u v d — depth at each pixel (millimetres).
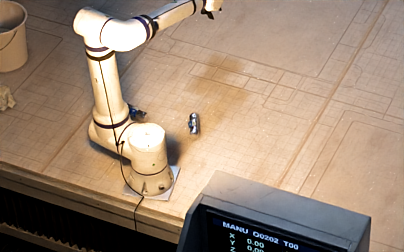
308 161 5296
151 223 5062
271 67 5799
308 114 5540
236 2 6205
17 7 5712
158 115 5500
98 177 5174
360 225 4075
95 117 4974
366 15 6154
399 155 5345
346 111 5566
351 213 4117
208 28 6025
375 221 5026
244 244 4158
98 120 4965
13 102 5506
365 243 4122
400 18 6144
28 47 5857
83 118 5467
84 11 4674
